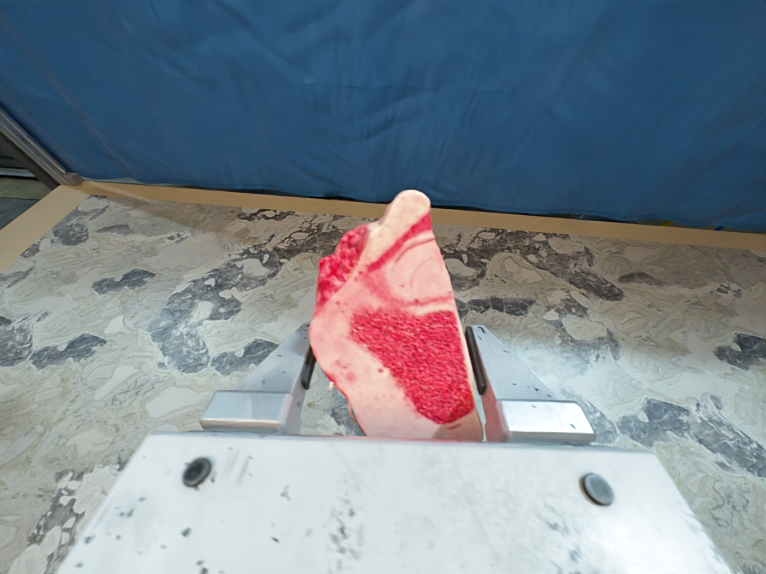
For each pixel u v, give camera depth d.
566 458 0.070
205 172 0.518
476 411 0.109
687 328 0.362
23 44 0.382
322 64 0.357
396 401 0.109
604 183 0.441
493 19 0.300
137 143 0.489
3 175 1.806
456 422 0.110
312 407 0.310
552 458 0.070
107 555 0.057
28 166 0.773
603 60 0.314
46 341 0.359
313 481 0.066
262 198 0.527
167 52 0.368
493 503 0.063
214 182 0.535
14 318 0.379
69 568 0.056
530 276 0.413
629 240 0.454
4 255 0.448
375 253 0.097
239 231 0.474
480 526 0.060
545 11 0.292
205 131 0.454
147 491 0.065
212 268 0.427
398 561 0.056
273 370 0.103
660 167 0.403
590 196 0.462
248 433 0.087
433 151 0.429
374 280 0.100
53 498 0.265
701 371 0.329
